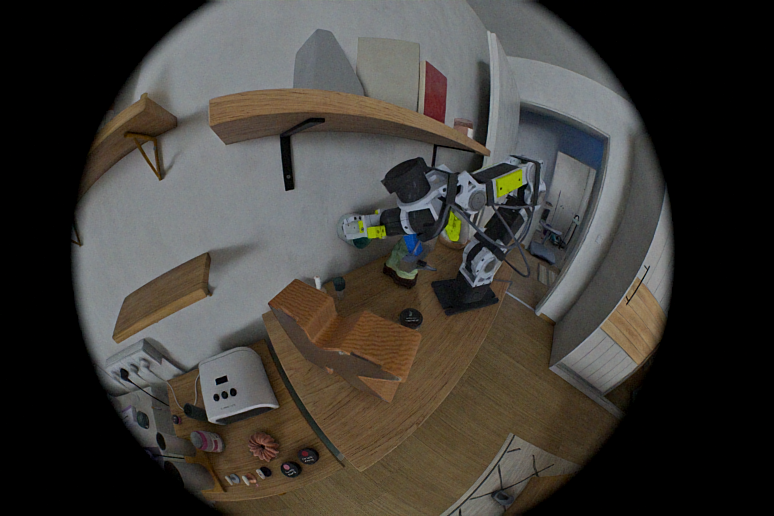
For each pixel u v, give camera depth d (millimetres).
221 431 146
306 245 426
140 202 97
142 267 128
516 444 344
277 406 258
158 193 127
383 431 195
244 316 373
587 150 834
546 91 454
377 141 409
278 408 263
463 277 436
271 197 309
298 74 149
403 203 268
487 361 982
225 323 334
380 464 454
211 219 235
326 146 332
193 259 223
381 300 464
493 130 509
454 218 288
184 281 174
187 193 177
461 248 695
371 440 179
